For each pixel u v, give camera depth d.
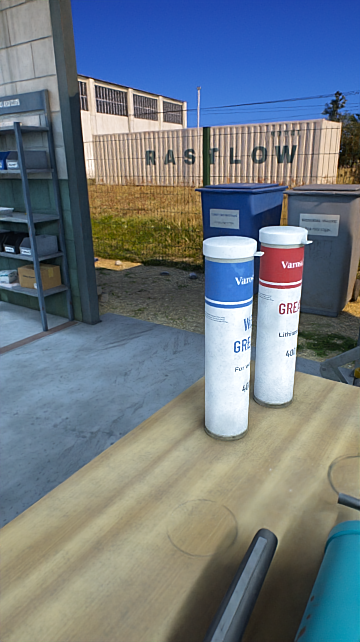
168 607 0.329
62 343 3.149
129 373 2.683
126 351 2.995
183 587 0.344
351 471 0.467
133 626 0.316
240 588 0.298
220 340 0.478
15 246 3.319
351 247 3.322
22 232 3.565
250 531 0.394
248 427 0.547
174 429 0.546
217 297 0.463
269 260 0.524
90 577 0.354
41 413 2.274
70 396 2.433
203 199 3.862
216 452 0.502
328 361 0.892
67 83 2.898
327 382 0.653
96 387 2.525
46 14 2.824
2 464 1.894
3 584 0.349
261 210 3.754
